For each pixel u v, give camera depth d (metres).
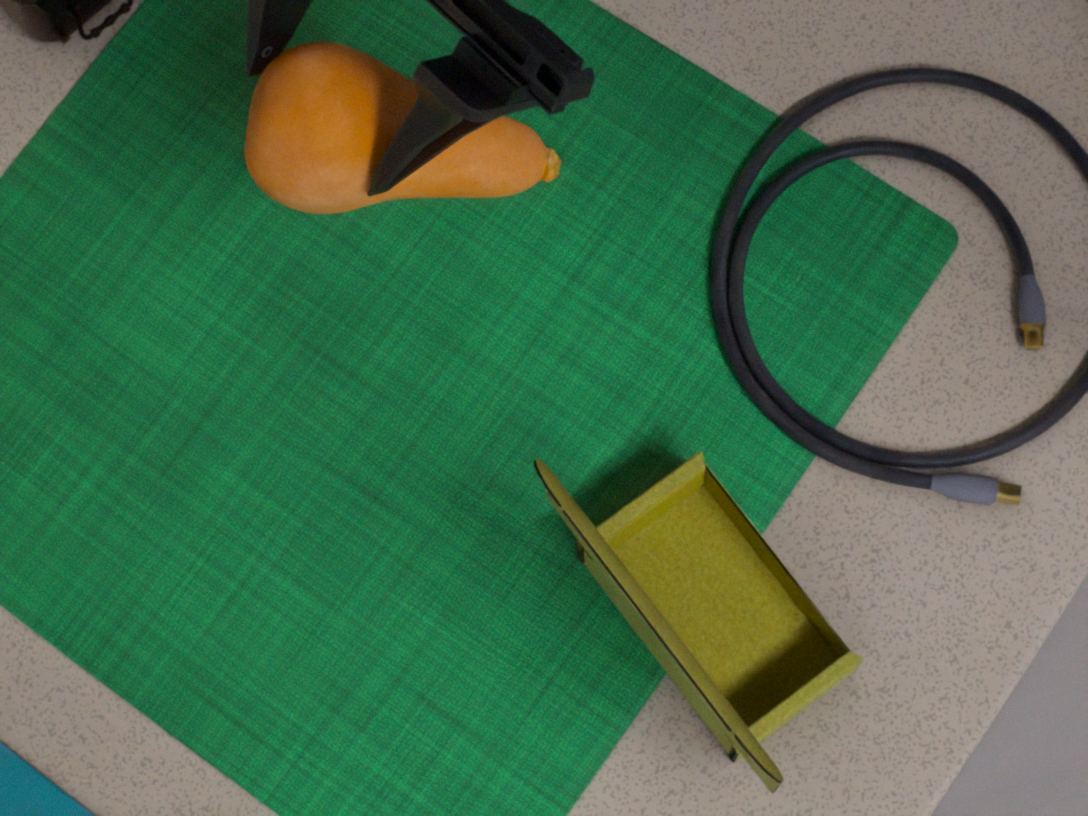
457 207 0.920
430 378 0.899
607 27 0.941
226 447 0.895
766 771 0.734
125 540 0.886
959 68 0.928
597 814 0.844
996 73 0.926
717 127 0.924
